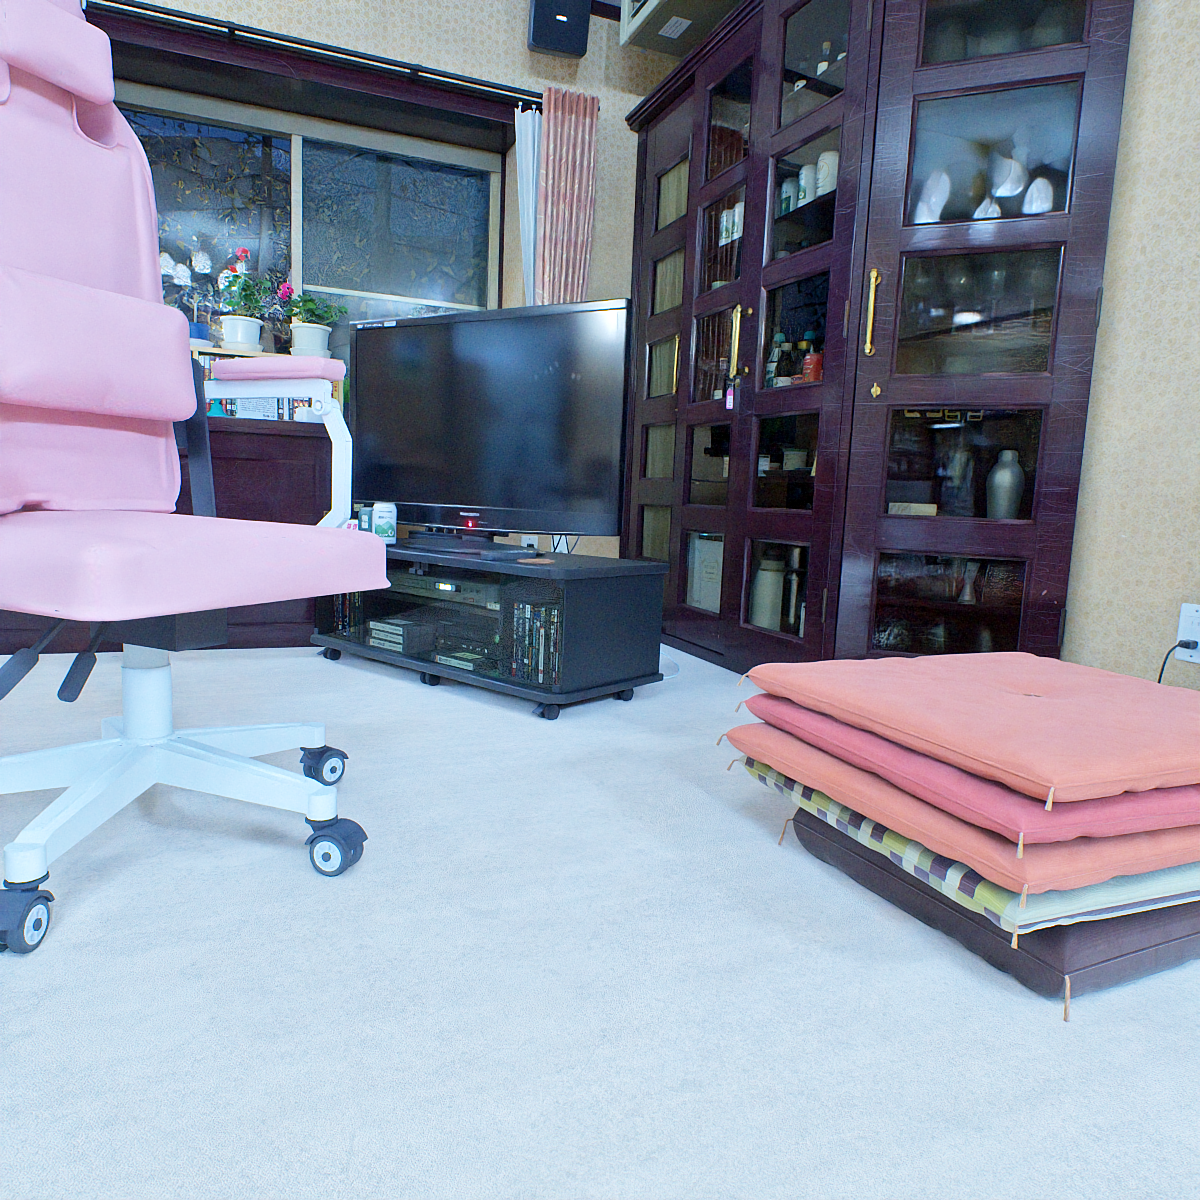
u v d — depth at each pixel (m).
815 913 1.115
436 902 1.102
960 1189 0.672
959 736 0.963
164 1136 0.691
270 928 1.020
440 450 2.405
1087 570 1.995
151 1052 0.792
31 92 1.189
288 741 1.426
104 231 1.279
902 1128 0.735
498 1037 0.835
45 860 0.969
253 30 2.741
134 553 0.924
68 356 1.135
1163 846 0.929
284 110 3.155
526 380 2.239
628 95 3.346
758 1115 0.743
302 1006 0.871
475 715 2.026
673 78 2.984
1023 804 0.876
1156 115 1.833
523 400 2.250
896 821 1.007
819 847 1.263
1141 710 1.091
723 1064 0.809
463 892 1.132
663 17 2.810
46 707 1.938
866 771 1.104
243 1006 0.867
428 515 2.444
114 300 1.213
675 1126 0.726
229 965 0.939
